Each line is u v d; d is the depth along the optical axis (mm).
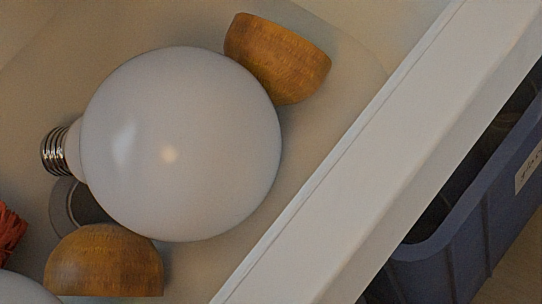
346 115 753
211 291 710
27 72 779
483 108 634
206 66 672
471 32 631
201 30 785
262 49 715
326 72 741
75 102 768
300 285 579
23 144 758
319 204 596
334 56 771
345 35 777
